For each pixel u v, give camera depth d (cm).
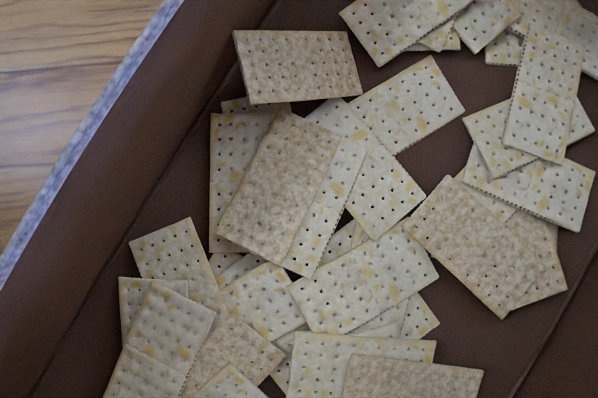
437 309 41.7
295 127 40.9
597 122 43.0
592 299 38.6
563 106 41.0
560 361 37.9
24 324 31.1
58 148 42.6
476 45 41.9
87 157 26.8
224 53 38.6
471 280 39.9
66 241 30.6
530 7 42.4
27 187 42.3
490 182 41.0
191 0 27.4
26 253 26.0
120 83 25.4
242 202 39.9
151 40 25.7
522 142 40.7
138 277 41.6
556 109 41.1
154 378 38.8
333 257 41.5
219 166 41.4
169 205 42.0
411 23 41.3
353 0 43.5
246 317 40.1
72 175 26.3
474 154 41.3
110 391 39.1
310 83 39.9
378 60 41.8
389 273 40.5
